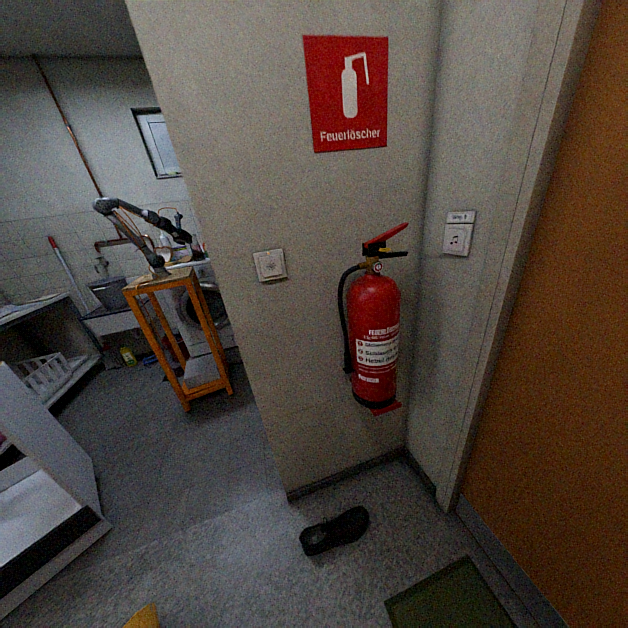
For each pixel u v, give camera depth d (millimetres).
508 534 693
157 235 2154
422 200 660
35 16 1289
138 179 1962
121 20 1386
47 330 2202
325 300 698
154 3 383
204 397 1762
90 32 1435
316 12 443
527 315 501
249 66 446
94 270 2121
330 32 460
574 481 490
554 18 339
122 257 2143
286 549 897
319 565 845
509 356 561
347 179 579
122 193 1968
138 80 1738
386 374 659
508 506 669
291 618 742
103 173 1885
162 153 1985
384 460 1132
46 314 2149
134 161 1910
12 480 1069
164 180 2014
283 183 542
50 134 1718
